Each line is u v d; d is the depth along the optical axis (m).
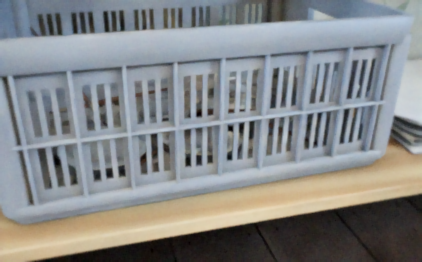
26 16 0.569
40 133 0.531
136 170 0.406
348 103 0.449
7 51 0.320
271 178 0.461
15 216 0.381
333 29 0.396
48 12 0.585
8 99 0.340
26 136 0.359
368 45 0.416
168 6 0.631
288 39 0.387
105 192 0.403
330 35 0.398
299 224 0.741
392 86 0.448
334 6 0.538
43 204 0.386
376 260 0.671
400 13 0.433
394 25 0.415
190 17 0.648
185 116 0.511
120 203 0.416
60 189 0.390
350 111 0.454
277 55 0.398
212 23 0.662
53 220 0.404
